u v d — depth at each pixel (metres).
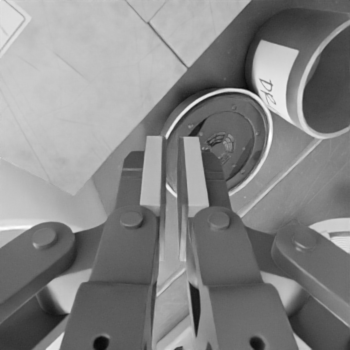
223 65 0.202
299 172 0.287
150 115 0.201
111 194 0.220
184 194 0.084
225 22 0.098
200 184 0.088
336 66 0.213
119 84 0.095
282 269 0.070
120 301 0.053
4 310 0.058
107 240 0.070
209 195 0.090
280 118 0.244
